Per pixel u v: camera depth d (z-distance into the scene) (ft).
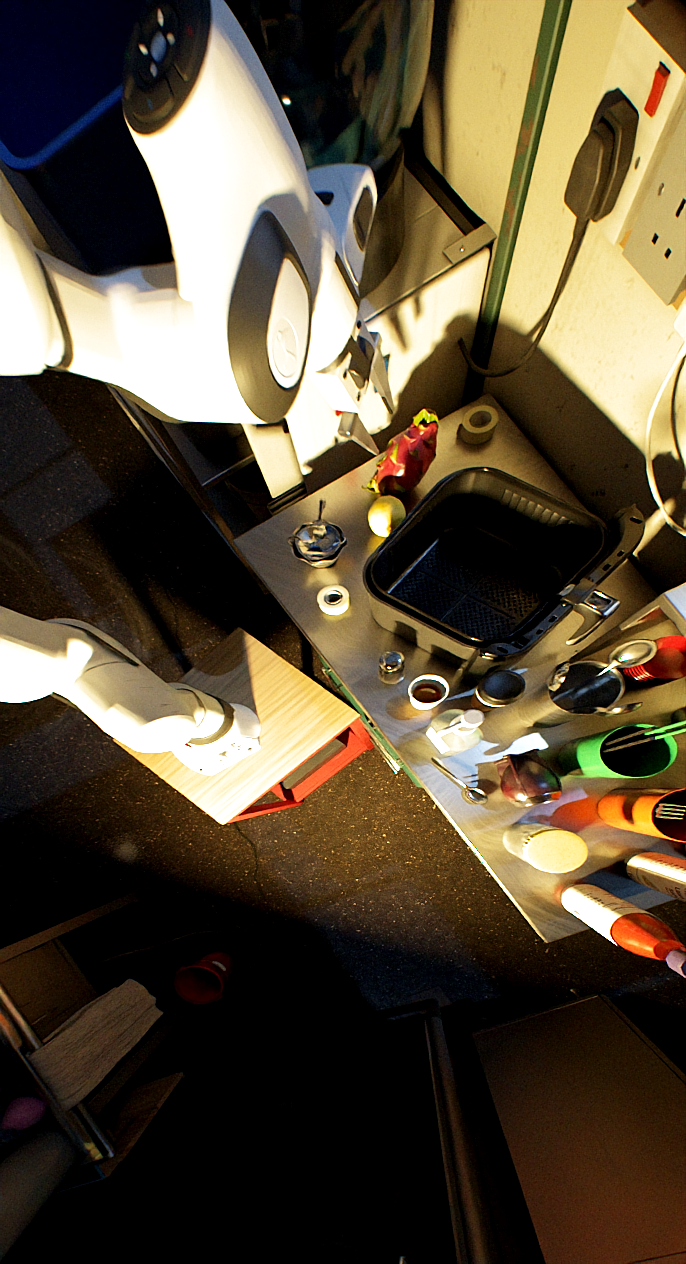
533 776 1.717
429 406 2.005
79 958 5.614
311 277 0.940
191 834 5.252
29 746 5.529
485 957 4.790
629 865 1.849
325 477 2.160
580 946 4.624
